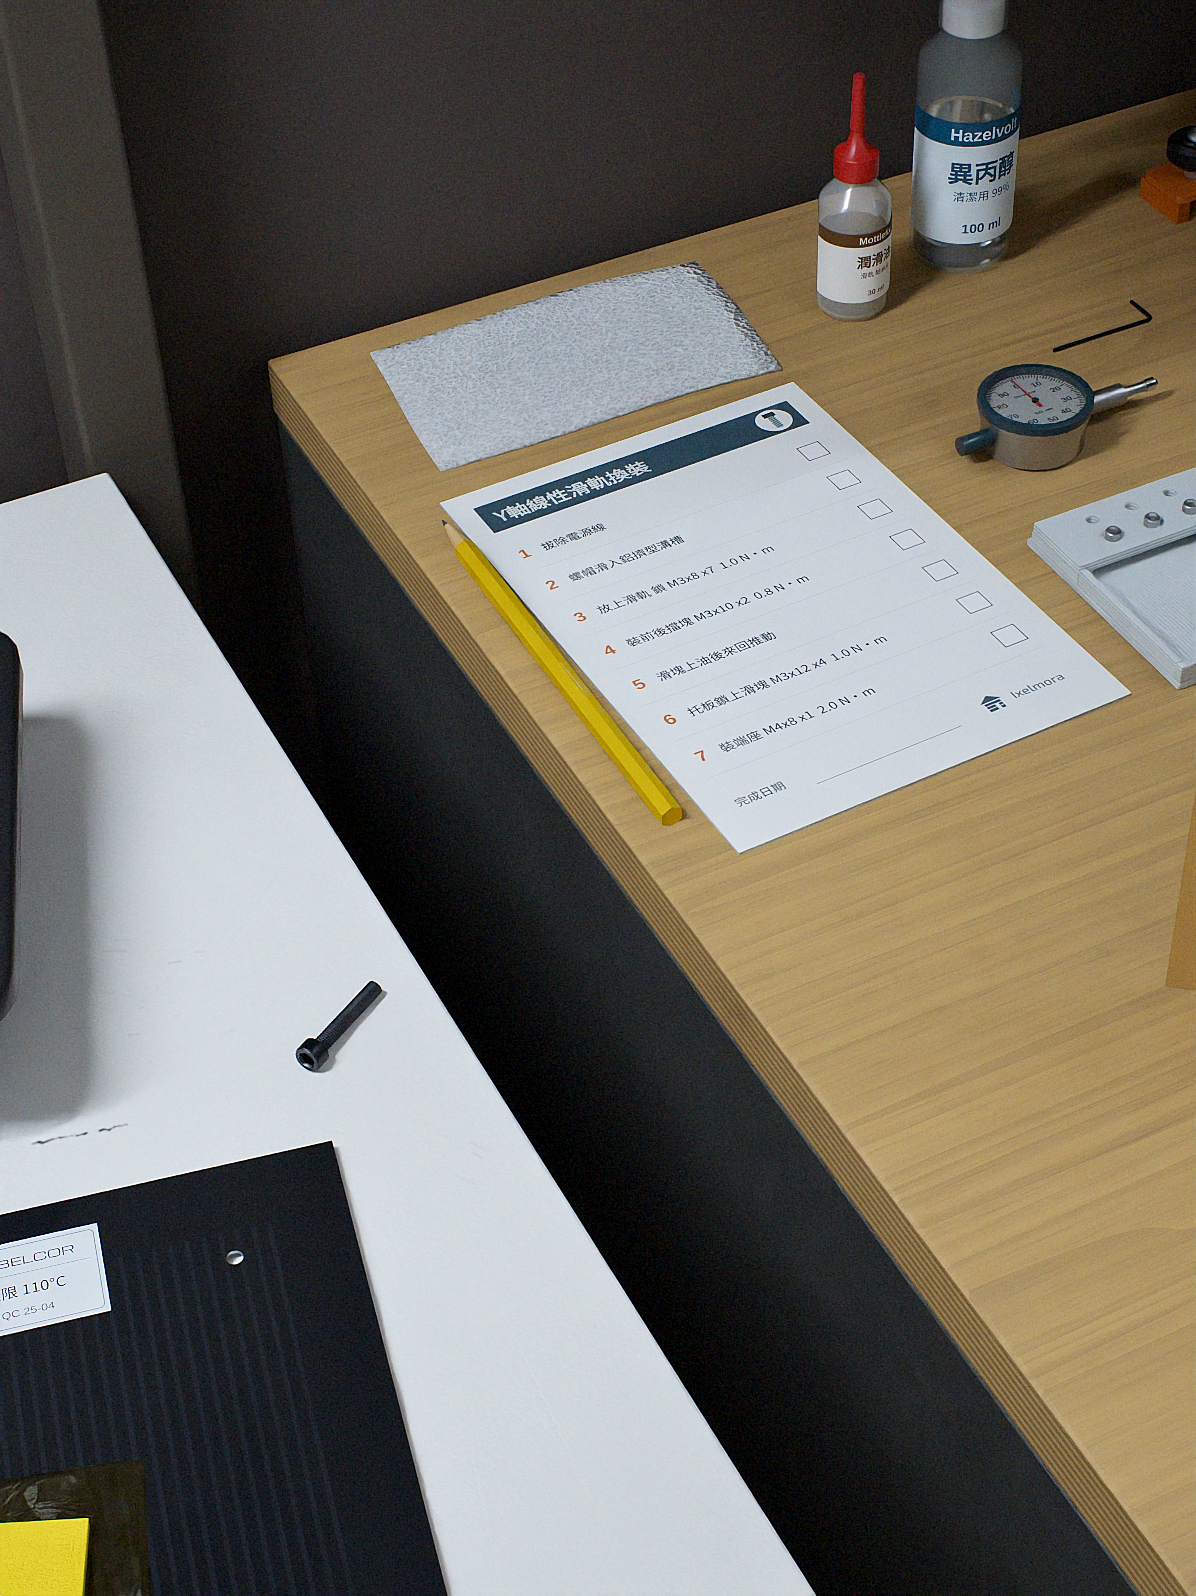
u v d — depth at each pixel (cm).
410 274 106.1
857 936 80.2
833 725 87.1
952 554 93.5
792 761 85.9
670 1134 89.4
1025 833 83.2
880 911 81.0
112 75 90.3
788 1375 86.4
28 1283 71.4
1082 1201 72.6
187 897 82.4
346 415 101.2
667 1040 86.4
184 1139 75.3
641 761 85.4
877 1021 77.7
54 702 89.4
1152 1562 65.2
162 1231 72.5
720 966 79.6
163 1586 64.6
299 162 100.8
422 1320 70.5
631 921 85.7
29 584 94.2
